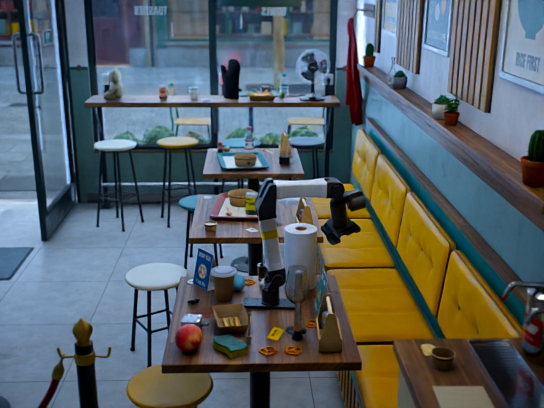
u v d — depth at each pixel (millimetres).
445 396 1679
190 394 2527
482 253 2570
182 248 5131
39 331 3911
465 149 2507
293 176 4315
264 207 2395
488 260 2507
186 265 4756
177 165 6092
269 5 2050
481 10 2646
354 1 5726
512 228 2403
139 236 5364
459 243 2863
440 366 1801
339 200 2443
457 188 3026
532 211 2220
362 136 4820
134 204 6125
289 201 3762
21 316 4083
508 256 2442
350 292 3351
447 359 1789
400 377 1954
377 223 4408
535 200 1903
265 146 6091
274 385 3405
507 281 2325
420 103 3413
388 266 3685
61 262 4864
